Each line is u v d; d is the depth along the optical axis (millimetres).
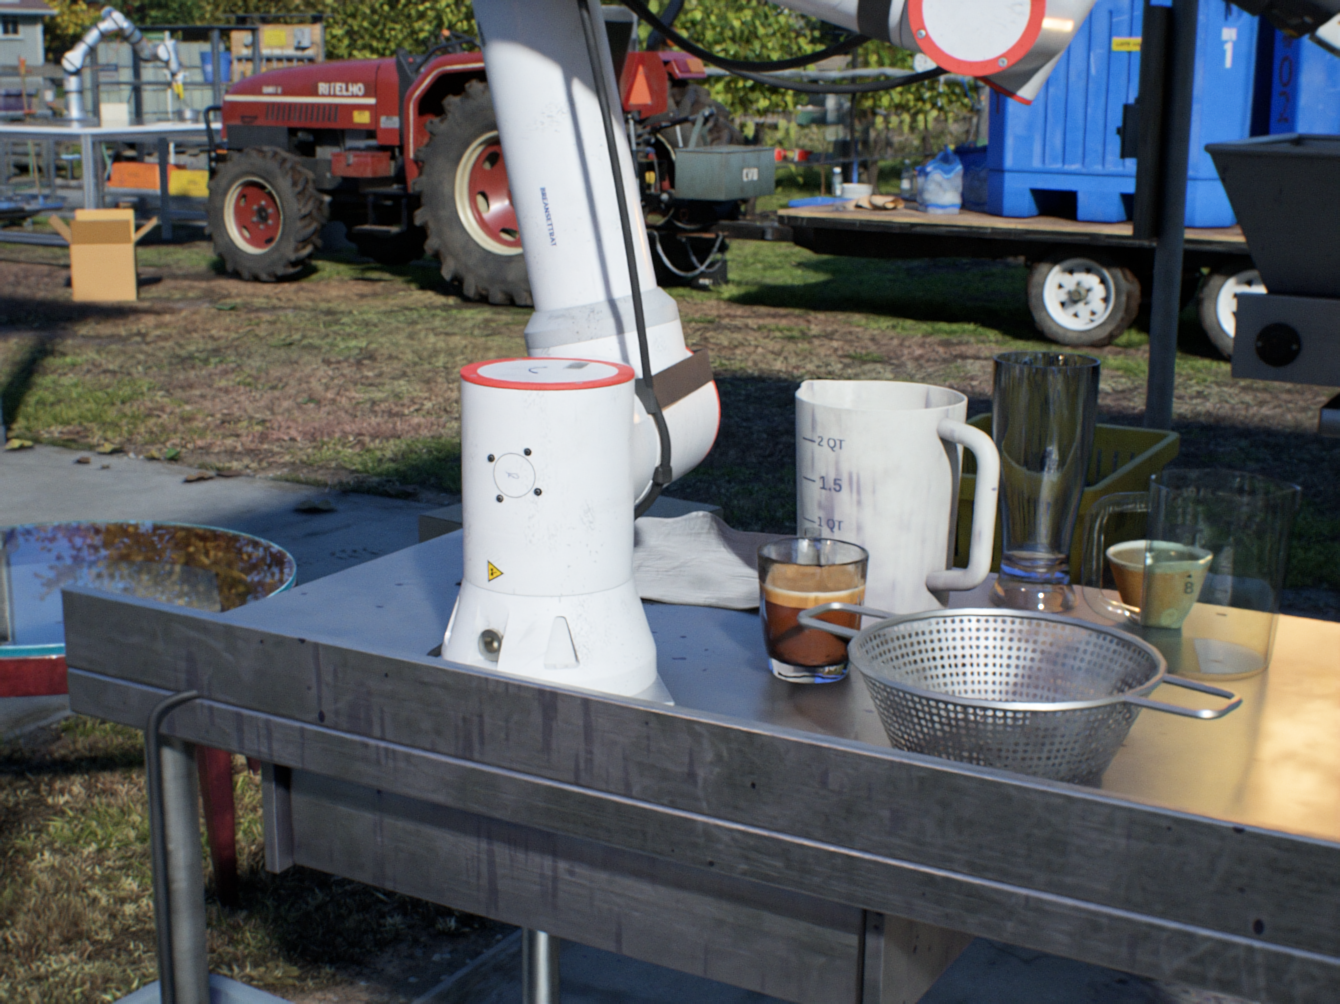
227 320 9326
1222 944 944
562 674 1227
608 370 1256
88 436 6470
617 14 10184
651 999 2631
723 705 1272
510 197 10060
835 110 17390
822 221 9023
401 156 10895
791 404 7179
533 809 1147
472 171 9996
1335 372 2807
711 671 1343
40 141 20752
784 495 5661
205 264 11594
